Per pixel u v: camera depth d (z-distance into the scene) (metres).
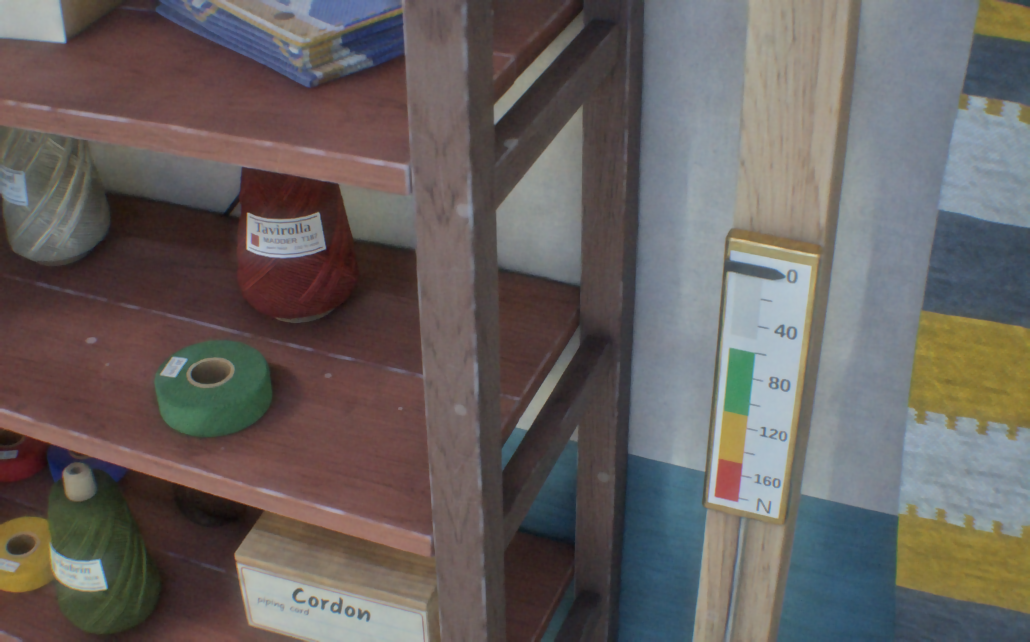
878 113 1.081
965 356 0.992
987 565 1.066
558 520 1.461
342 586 1.279
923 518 1.064
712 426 1.093
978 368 0.993
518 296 1.264
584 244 1.202
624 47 1.085
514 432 1.417
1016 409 0.996
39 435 1.130
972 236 0.948
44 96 0.939
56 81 0.959
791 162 0.961
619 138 1.132
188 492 1.445
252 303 1.218
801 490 1.317
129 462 1.099
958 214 0.943
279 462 1.077
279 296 1.197
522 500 1.085
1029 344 0.972
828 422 1.262
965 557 1.069
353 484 1.055
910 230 1.125
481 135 0.823
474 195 0.832
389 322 1.234
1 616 1.369
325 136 0.870
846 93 0.948
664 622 1.484
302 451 1.088
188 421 1.094
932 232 1.118
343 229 1.204
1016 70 0.863
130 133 0.906
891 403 1.224
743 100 0.950
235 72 0.957
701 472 1.352
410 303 1.258
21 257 1.340
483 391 0.920
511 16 1.030
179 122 0.894
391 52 0.963
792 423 1.061
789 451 1.076
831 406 1.252
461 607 1.034
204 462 1.078
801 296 0.996
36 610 1.378
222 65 0.968
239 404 1.095
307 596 1.305
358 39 0.944
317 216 1.171
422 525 1.017
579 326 1.254
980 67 0.872
